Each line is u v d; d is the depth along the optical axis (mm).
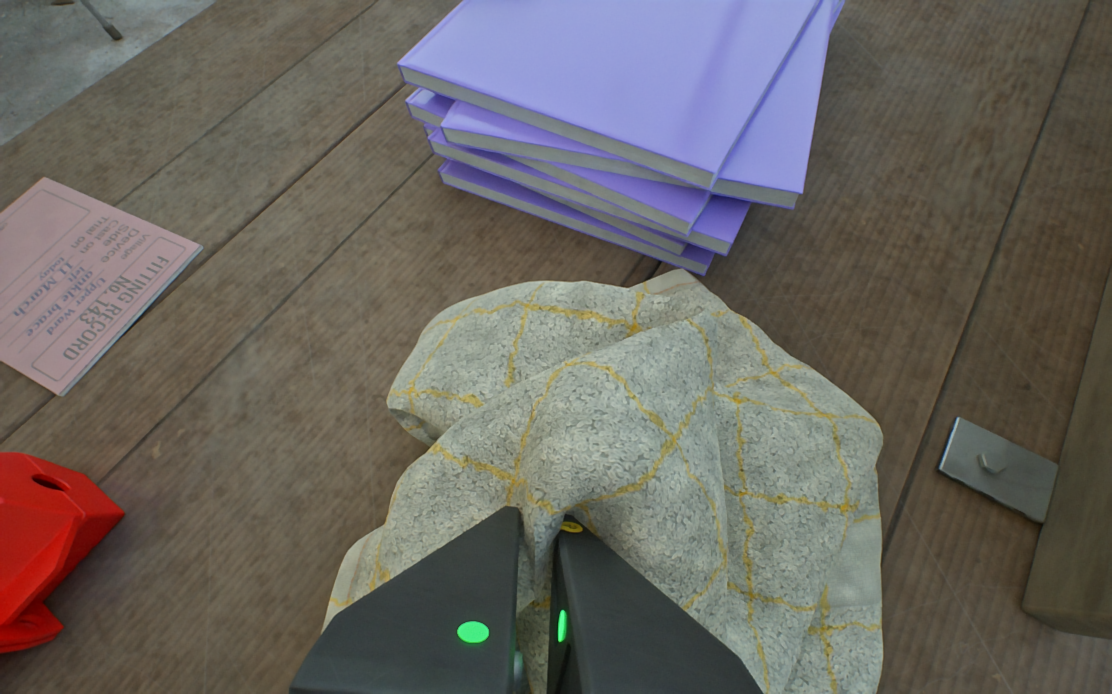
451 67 219
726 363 205
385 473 205
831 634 155
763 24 217
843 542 156
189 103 324
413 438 211
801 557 150
